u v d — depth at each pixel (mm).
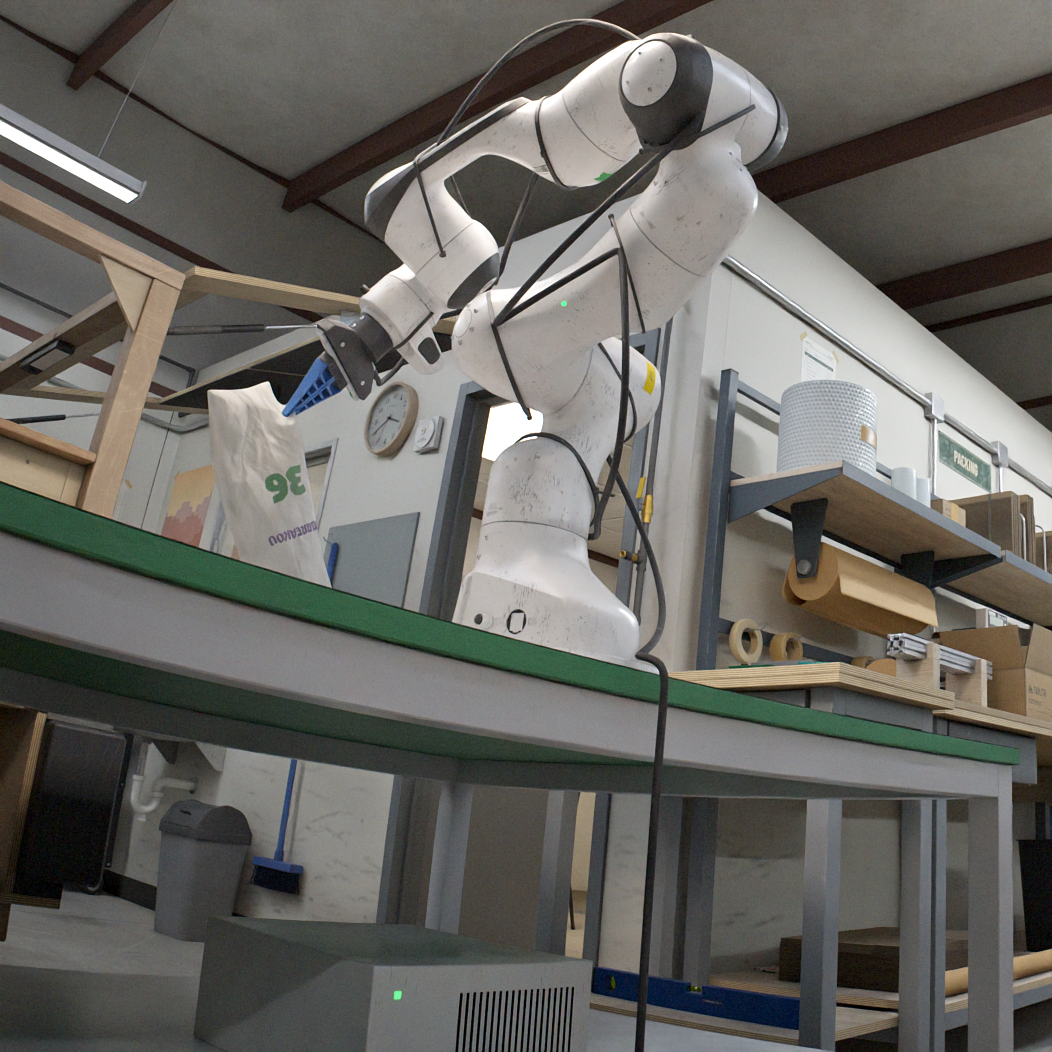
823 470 2938
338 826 3257
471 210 6221
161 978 1402
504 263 1308
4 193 1683
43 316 4556
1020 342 7114
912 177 5904
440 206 1211
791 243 3826
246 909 3348
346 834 3221
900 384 4256
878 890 3378
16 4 4489
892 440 4158
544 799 3750
